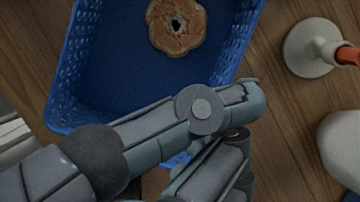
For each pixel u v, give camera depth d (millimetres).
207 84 471
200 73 471
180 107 110
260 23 464
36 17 447
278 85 490
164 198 98
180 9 418
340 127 425
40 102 478
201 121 111
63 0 443
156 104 116
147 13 423
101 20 445
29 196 79
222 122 114
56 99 384
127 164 98
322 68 475
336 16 467
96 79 466
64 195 83
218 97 117
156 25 421
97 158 93
